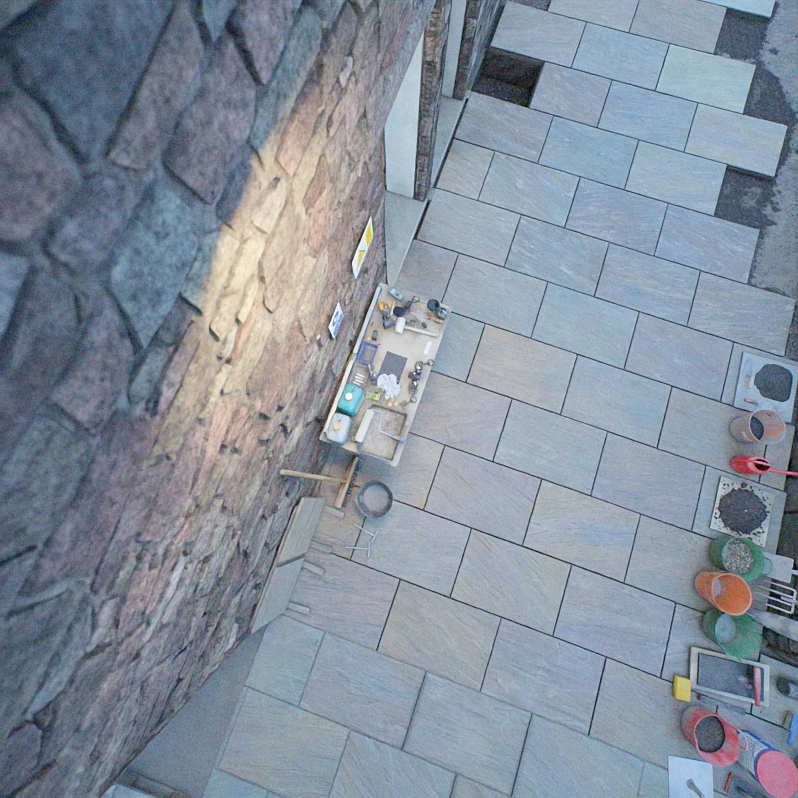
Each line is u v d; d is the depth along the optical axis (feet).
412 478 12.828
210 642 7.788
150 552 4.489
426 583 12.293
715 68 15.303
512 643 11.996
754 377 13.240
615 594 12.205
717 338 13.542
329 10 4.275
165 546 4.745
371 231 8.452
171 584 5.233
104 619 4.017
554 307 13.759
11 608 3.008
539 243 14.159
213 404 4.656
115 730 5.187
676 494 12.688
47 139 2.184
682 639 11.994
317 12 4.238
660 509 12.622
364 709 11.722
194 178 3.183
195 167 3.150
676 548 12.417
